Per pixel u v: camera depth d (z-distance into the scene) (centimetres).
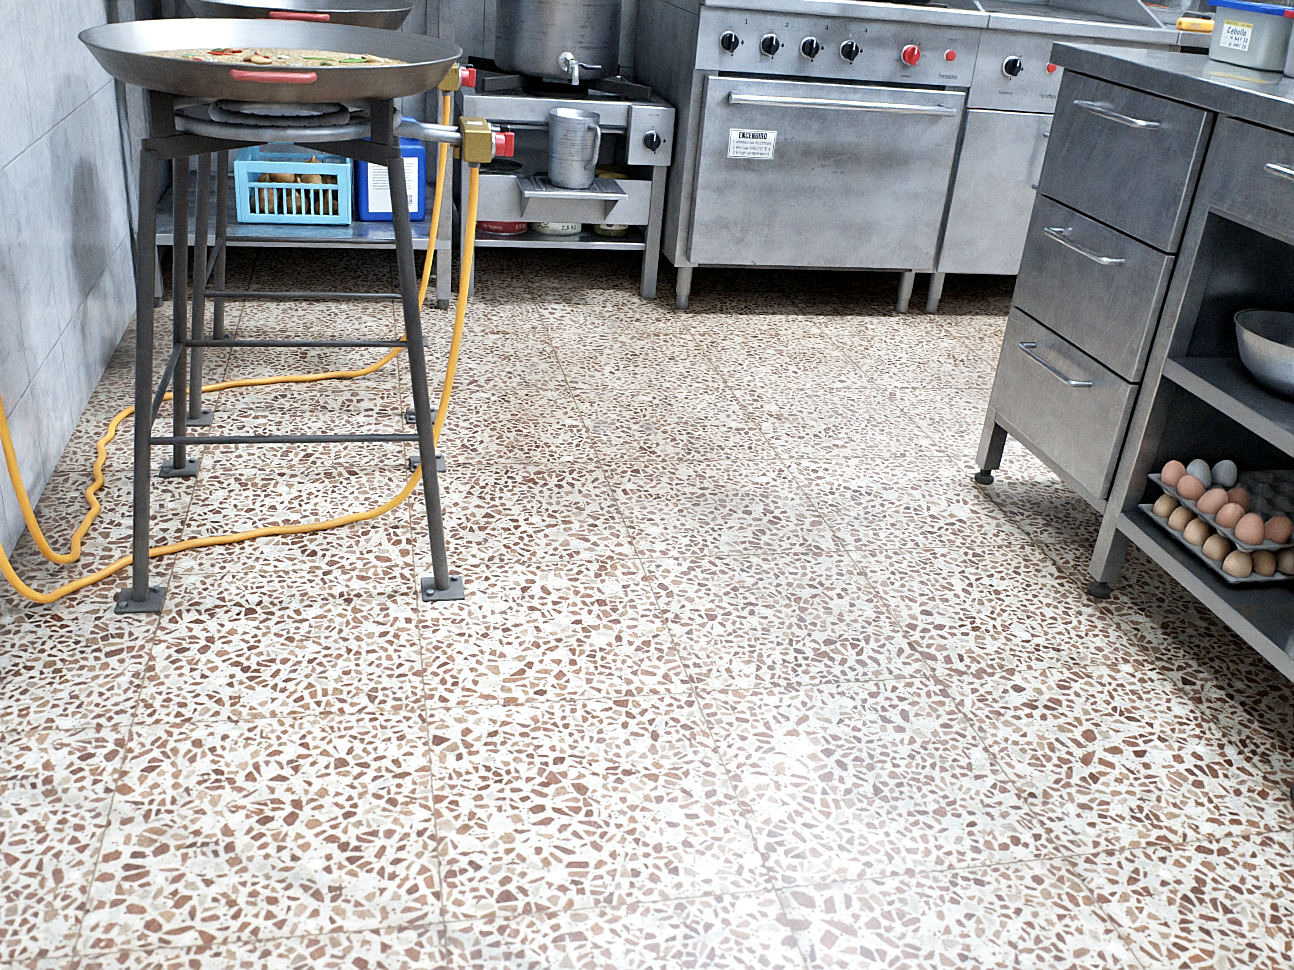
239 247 363.6
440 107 300.7
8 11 197.8
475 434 253.9
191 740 158.0
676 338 320.4
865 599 205.8
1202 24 332.5
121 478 222.7
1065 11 359.8
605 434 259.5
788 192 324.3
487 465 240.8
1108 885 147.7
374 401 265.3
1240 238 186.0
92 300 257.8
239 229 309.7
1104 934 140.2
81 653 173.0
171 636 178.8
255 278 337.4
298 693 169.1
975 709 179.3
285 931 130.7
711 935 135.5
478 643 184.2
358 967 127.3
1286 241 164.7
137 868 136.9
